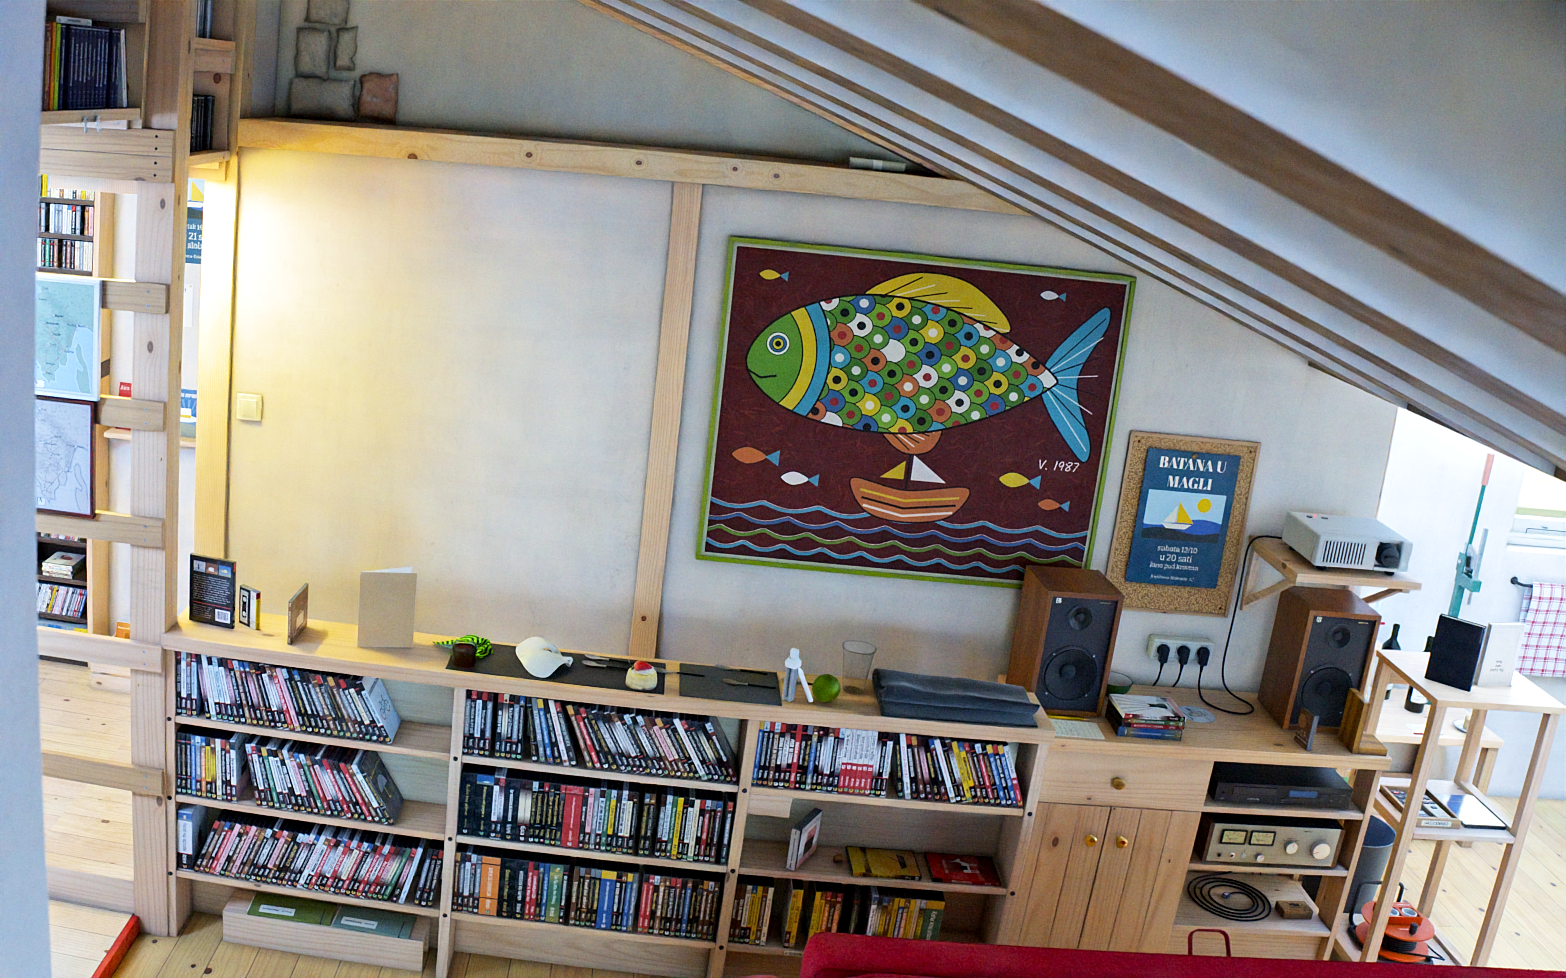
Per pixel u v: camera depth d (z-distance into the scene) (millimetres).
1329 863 3672
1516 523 4901
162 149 3317
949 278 3905
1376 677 3801
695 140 4275
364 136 3993
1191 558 3973
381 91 4307
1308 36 710
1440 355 1445
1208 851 3703
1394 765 5001
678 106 4262
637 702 3454
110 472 5331
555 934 3776
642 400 4080
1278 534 3947
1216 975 2603
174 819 3678
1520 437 2008
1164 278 3267
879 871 3514
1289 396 3872
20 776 1076
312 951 3732
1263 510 3940
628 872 3573
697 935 3590
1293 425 3886
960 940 3627
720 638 4186
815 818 3579
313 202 4078
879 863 3555
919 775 3444
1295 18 709
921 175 3904
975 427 3972
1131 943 3750
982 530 4024
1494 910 3538
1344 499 3906
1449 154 712
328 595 4294
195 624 3650
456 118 4340
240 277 4142
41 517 3525
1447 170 713
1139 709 3687
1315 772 3747
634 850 3588
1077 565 4012
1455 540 4822
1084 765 3667
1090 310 3876
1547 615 4752
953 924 3672
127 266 5175
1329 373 3705
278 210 4094
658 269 4007
